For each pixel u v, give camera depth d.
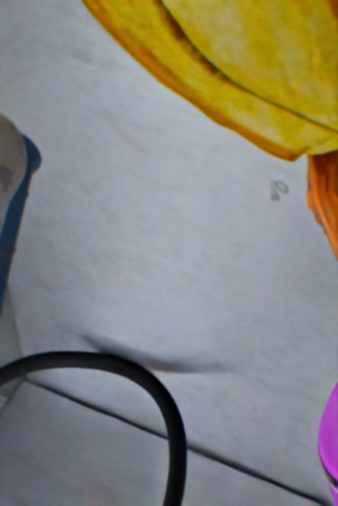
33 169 0.114
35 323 0.469
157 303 0.422
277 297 0.389
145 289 0.419
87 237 0.411
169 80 0.257
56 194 0.400
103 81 0.350
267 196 0.356
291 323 0.396
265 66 0.237
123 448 0.487
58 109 0.368
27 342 0.482
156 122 0.353
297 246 0.366
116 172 0.378
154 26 0.244
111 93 0.352
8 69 0.364
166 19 0.241
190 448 0.488
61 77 0.356
